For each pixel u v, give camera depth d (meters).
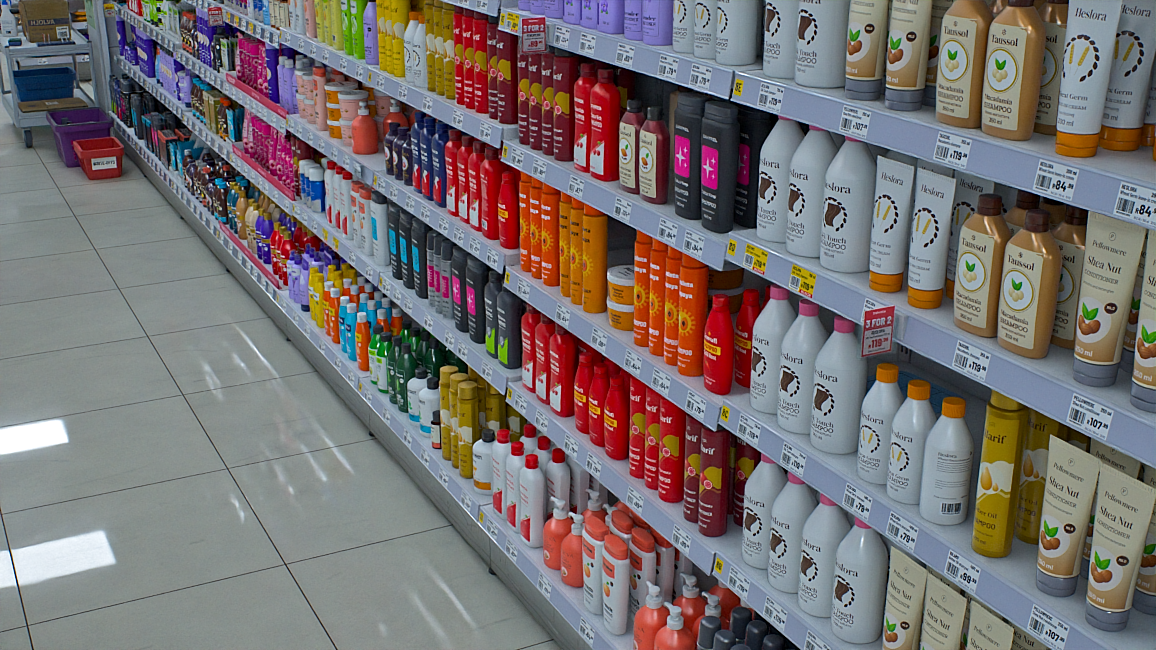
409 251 3.722
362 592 3.225
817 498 2.292
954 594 1.905
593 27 2.557
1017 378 1.663
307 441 4.018
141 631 3.067
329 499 3.671
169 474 3.812
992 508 1.777
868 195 1.961
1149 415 1.516
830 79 1.974
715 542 2.455
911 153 1.764
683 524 2.518
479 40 3.057
